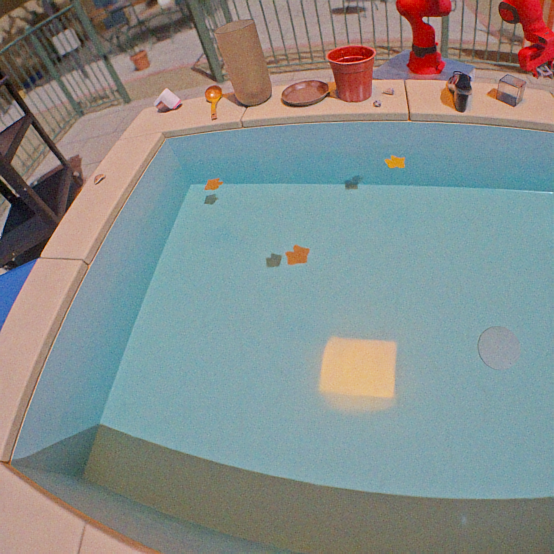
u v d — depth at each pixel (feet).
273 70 8.263
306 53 8.563
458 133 3.241
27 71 18.267
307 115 3.540
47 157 8.984
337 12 10.626
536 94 3.034
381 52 7.792
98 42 7.660
